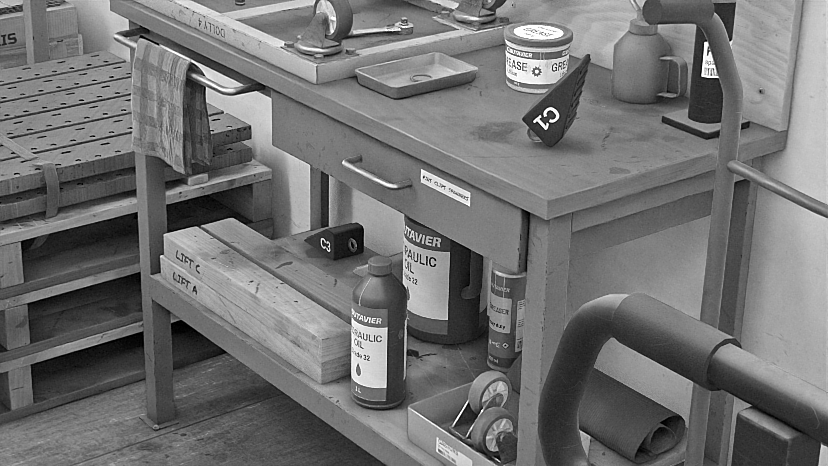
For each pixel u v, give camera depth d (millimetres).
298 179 3475
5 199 3156
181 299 3045
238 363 3517
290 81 2539
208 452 3184
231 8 2889
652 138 2334
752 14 2359
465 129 2351
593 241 2292
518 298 2757
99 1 4011
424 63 2598
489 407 2578
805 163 2372
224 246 3040
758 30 2357
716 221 2105
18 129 3367
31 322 3331
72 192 3212
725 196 2089
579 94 2279
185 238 3070
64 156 3234
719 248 2117
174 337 3572
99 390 3382
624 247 2718
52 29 3900
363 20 2840
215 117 3460
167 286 3086
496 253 2252
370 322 2616
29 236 3162
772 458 927
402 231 3215
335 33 2502
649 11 1911
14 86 3613
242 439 3231
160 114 2785
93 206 3261
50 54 3918
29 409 3293
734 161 2067
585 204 2166
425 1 2910
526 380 2282
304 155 2583
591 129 2363
